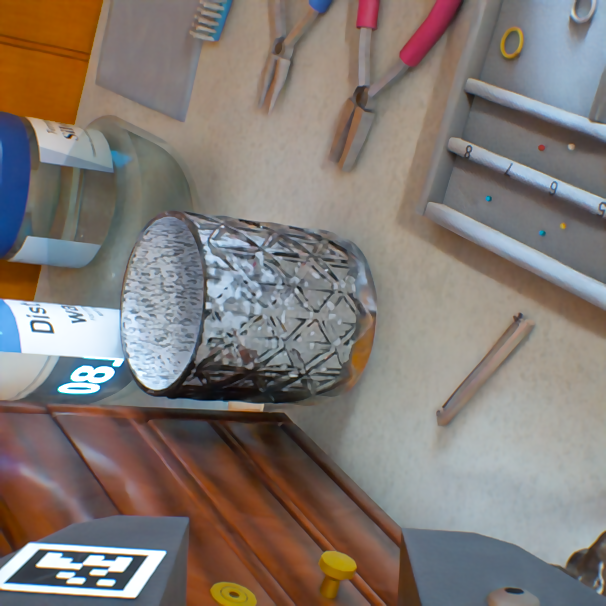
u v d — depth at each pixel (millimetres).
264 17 603
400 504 488
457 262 472
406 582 163
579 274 409
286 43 573
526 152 439
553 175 428
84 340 523
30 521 399
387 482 495
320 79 559
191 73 655
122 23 731
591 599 148
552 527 421
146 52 703
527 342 438
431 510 472
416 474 481
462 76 460
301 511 464
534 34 441
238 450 495
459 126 467
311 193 557
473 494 454
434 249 484
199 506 442
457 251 473
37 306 529
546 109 425
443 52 490
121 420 488
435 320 480
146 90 697
